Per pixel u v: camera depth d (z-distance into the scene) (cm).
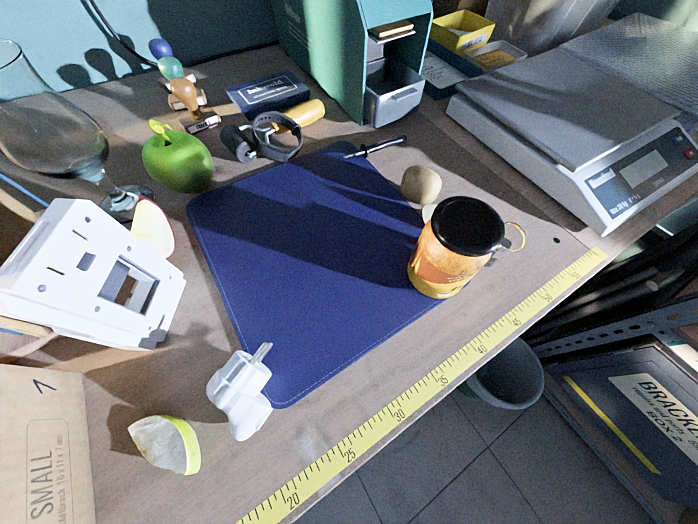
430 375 24.0
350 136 40.6
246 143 34.8
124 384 23.1
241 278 28.1
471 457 85.6
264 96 42.4
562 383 84.4
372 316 26.3
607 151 32.3
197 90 43.0
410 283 28.2
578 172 32.0
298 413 22.3
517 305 27.6
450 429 89.2
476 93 37.9
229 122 41.6
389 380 23.7
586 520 79.0
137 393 22.8
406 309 26.8
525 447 87.3
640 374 61.6
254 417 19.8
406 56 39.7
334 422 22.1
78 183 34.6
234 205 33.0
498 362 92.1
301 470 20.5
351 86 37.9
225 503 19.4
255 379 20.4
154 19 44.6
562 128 34.3
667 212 34.4
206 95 45.1
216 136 39.9
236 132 35.6
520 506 80.0
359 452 21.1
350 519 77.7
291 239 30.7
